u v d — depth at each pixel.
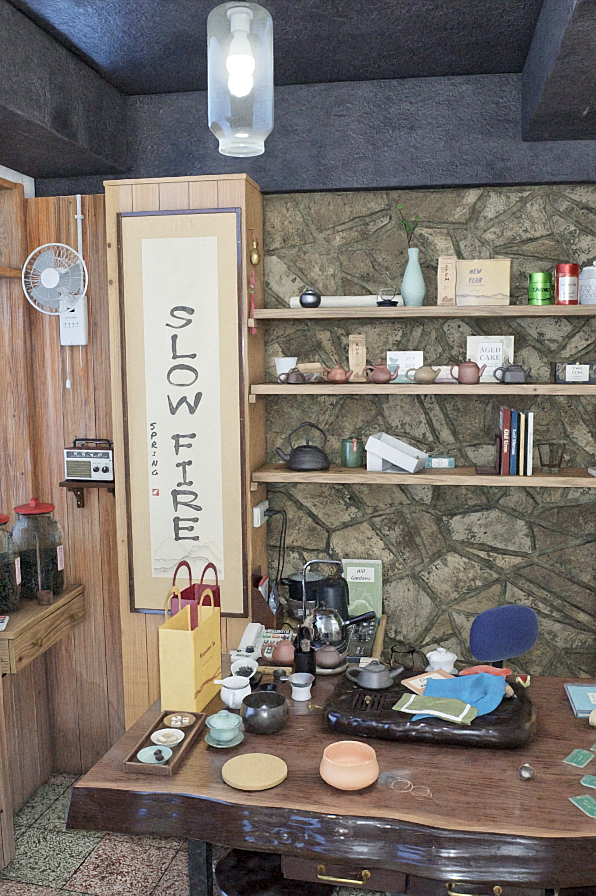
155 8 2.302
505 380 2.828
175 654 2.222
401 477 2.900
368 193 3.048
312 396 3.195
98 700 3.333
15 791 3.086
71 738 3.376
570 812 1.748
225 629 3.052
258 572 3.046
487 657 3.021
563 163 2.876
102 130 2.882
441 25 2.446
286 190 3.051
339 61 2.761
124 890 2.642
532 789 1.846
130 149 3.124
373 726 2.084
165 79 2.927
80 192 3.178
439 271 2.846
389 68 2.833
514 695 2.229
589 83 2.227
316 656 2.551
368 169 2.989
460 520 3.151
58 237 3.112
